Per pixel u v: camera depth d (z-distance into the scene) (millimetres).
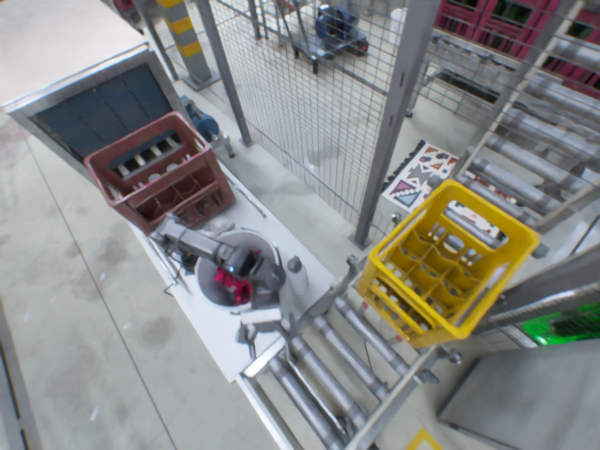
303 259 1144
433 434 1332
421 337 817
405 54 764
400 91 851
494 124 916
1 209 2199
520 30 1572
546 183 1899
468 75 1856
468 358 1484
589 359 794
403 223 795
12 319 1742
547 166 916
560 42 720
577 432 649
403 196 2028
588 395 703
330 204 2036
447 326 650
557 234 1811
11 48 1209
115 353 1604
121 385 1518
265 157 2312
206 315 1052
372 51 3007
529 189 1003
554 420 729
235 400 1451
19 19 1352
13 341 1673
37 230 2076
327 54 2761
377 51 3001
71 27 1276
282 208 2044
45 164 2427
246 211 1281
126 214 949
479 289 854
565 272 802
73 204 2181
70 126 1158
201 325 1034
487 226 1865
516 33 1593
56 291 1820
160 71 1241
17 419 1469
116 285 1816
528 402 864
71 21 1307
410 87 852
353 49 3049
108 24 1269
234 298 1074
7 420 1467
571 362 845
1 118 2799
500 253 880
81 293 1802
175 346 1604
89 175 1320
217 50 1705
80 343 1644
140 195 944
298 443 917
